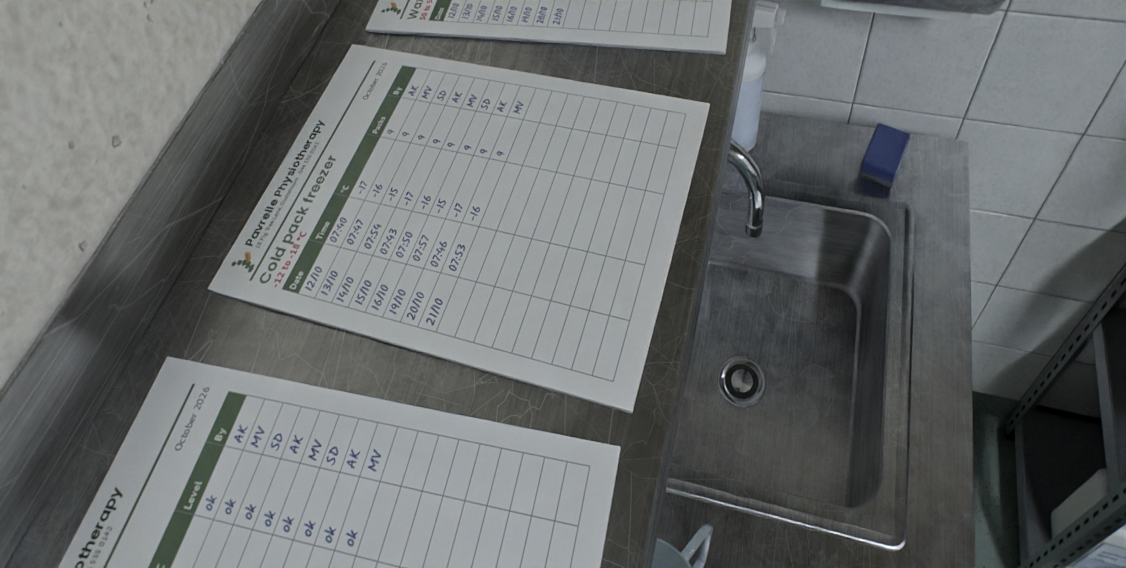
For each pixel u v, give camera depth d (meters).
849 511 0.997
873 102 1.342
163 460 0.288
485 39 0.395
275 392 0.297
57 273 0.282
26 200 0.266
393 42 0.402
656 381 0.284
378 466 0.277
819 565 0.970
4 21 0.250
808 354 1.312
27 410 0.274
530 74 0.374
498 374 0.292
